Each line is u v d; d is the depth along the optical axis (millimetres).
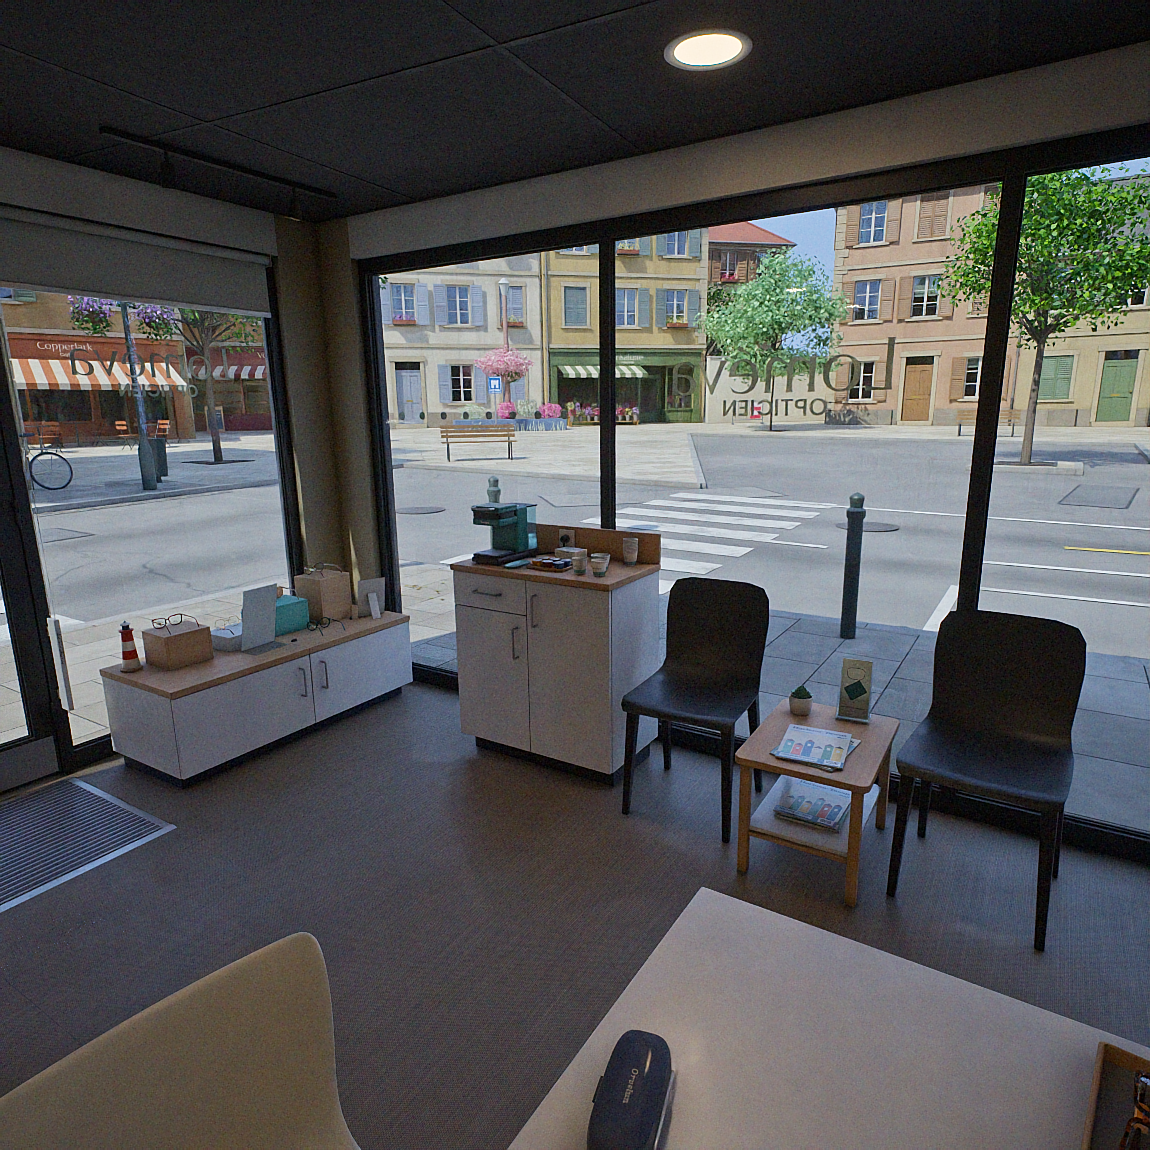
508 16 1928
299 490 4101
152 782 3195
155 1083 972
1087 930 2241
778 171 2710
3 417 2968
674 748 3431
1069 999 1987
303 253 3955
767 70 2257
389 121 2609
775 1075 901
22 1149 857
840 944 1115
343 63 2178
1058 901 2368
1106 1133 825
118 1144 936
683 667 3066
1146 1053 933
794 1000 1012
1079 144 2289
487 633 3210
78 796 3083
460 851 2658
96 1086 922
